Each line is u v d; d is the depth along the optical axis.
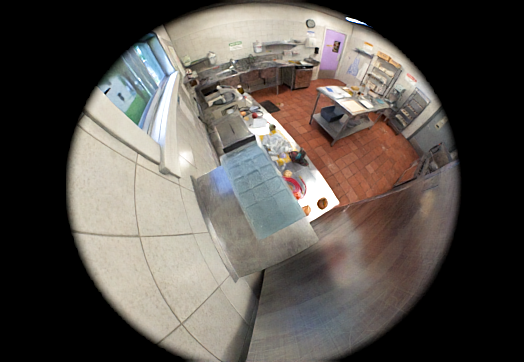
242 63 1.890
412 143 1.919
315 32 1.212
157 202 0.191
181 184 0.320
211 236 0.337
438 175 0.128
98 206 0.060
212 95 1.239
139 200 0.144
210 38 1.013
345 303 0.109
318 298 0.160
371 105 1.285
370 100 1.295
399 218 0.209
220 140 0.979
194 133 0.704
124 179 0.121
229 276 0.285
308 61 2.101
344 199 1.742
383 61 1.069
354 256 0.231
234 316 0.167
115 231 0.076
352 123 1.890
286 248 0.345
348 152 2.006
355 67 2.082
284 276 0.338
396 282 0.073
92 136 0.053
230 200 0.407
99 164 0.071
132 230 0.106
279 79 2.735
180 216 0.248
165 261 0.136
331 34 1.220
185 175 0.370
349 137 2.122
